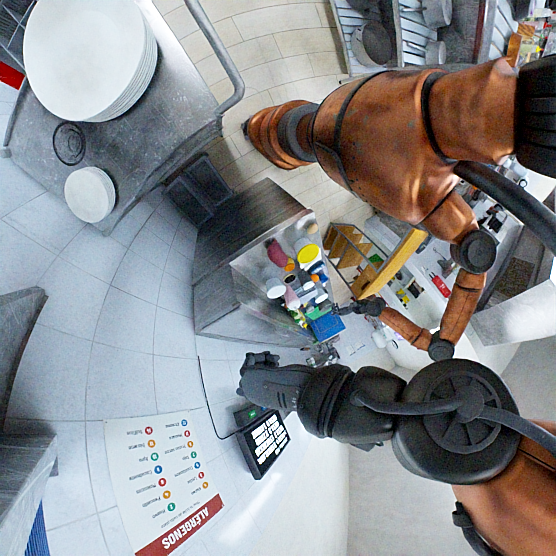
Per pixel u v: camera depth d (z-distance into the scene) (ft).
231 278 1.926
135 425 0.463
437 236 0.817
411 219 0.813
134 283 1.203
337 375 0.292
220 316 1.698
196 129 0.676
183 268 2.276
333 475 1.822
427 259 4.529
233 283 1.867
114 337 0.735
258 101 1.803
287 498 0.780
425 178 0.474
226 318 1.675
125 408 0.490
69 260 0.440
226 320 1.714
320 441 2.714
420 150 0.361
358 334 14.613
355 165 0.747
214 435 1.034
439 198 0.601
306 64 1.158
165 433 0.631
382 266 4.005
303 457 1.787
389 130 0.400
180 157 1.318
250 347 3.047
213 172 2.588
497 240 2.213
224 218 2.817
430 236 3.847
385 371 0.244
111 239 0.984
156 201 2.056
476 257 0.549
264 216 2.221
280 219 2.022
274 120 1.472
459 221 0.578
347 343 14.636
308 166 3.648
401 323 1.339
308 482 1.260
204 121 0.665
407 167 0.472
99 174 0.411
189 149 1.314
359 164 0.710
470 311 0.667
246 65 0.997
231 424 1.344
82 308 0.508
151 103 0.330
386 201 0.796
